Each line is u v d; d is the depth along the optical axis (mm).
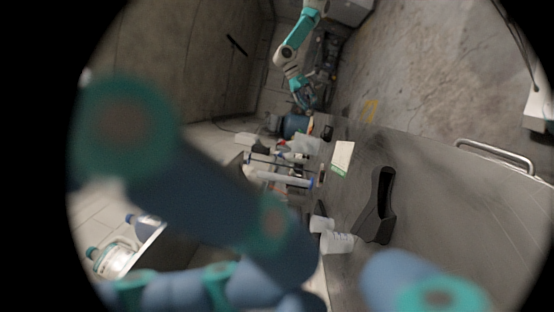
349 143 423
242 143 1981
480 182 101
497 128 554
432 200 150
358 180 336
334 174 501
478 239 91
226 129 2578
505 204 76
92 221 357
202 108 2598
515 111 452
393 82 1628
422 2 1097
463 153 121
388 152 250
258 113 5348
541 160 331
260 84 4686
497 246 74
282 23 4188
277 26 4213
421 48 1175
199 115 2563
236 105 4349
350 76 3309
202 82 2325
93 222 357
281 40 4433
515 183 71
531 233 52
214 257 537
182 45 1507
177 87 1745
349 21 2983
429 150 166
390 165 238
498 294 59
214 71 2584
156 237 290
